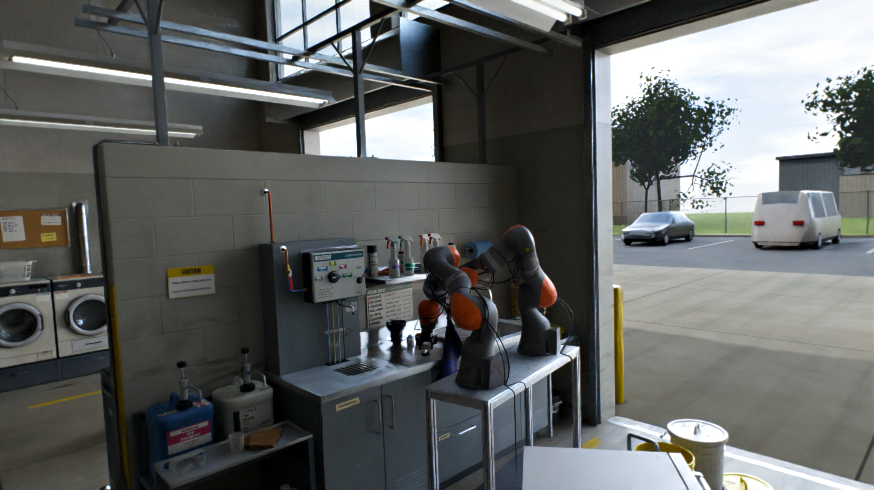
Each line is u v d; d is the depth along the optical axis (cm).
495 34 368.9
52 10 643.3
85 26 321.4
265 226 307.0
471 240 432.5
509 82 470.5
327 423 264.6
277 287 293.7
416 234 389.9
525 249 286.6
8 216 617.7
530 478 185.0
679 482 178.6
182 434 246.6
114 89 691.5
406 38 498.3
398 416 297.3
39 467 388.5
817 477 334.1
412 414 304.7
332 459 267.2
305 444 275.8
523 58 457.6
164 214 268.7
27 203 631.1
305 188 324.6
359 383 277.7
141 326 262.7
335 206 340.2
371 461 284.7
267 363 307.0
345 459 272.8
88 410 504.7
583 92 418.1
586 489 176.4
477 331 266.6
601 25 398.0
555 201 444.8
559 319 450.9
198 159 279.6
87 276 621.1
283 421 278.6
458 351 321.4
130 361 259.5
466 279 273.6
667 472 185.6
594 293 416.7
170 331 272.1
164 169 268.1
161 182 267.3
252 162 300.5
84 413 497.0
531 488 178.3
